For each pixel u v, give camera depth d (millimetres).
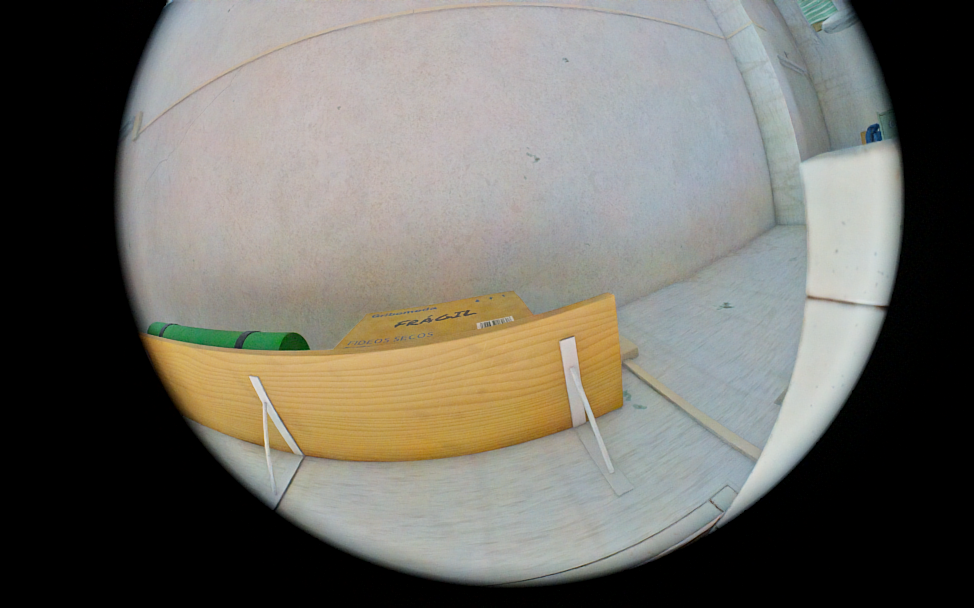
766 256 733
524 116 787
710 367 367
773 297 476
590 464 249
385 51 723
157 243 460
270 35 639
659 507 134
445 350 319
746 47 957
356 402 284
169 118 504
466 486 236
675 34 968
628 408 350
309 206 649
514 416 326
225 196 581
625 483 193
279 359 266
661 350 491
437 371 314
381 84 715
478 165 750
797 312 361
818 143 1316
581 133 818
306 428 256
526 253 755
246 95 615
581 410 341
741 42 976
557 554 103
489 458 296
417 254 700
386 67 721
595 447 278
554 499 197
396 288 680
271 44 640
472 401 317
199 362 213
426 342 323
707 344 441
